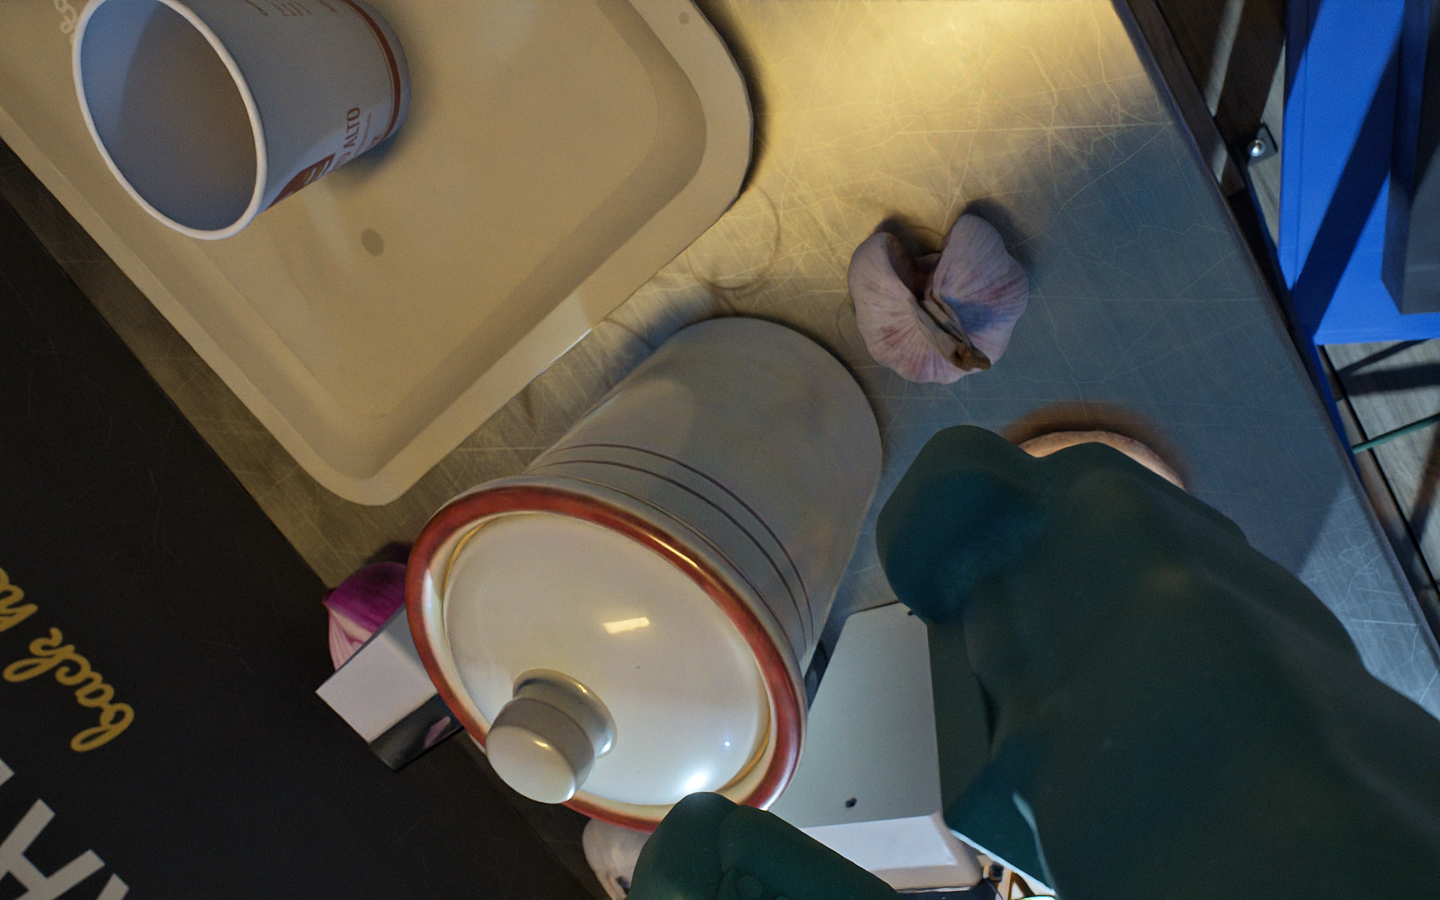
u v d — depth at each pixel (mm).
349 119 333
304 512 537
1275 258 779
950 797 58
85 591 464
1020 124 294
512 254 388
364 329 441
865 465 339
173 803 460
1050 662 60
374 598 472
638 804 286
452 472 472
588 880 619
